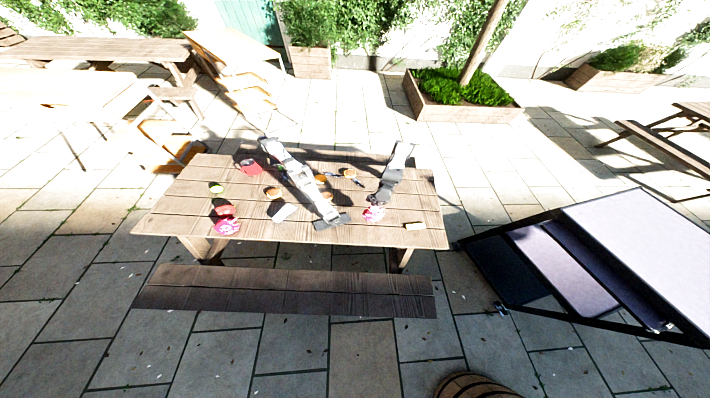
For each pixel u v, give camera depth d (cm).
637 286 71.1
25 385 109.2
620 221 85.0
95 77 135.0
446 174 231.5
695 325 61.9
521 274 148.4
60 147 213.6
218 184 116.2
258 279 111.6
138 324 128.6
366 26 312.7
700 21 334.5
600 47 367.5
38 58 194.1
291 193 116.1
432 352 130.9
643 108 375.6
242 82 238.4
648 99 402.5
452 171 235.2
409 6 293.0
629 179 249.7
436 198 121.7
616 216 86.6
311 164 131.3
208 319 132.8
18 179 186.4
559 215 87.1
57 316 128.1
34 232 158.5
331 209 94.3
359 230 105.0
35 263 145.4
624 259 74.3
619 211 88.4
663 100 404.8
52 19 289.6
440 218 113.2
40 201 174.8
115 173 198.4
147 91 155.3
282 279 112.5
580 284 103.0
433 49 358.3
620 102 384.2
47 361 115.4
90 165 202.2
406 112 306.4
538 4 296.0
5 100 115.5
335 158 174.5
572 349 137.5
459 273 163.4
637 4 308.8
